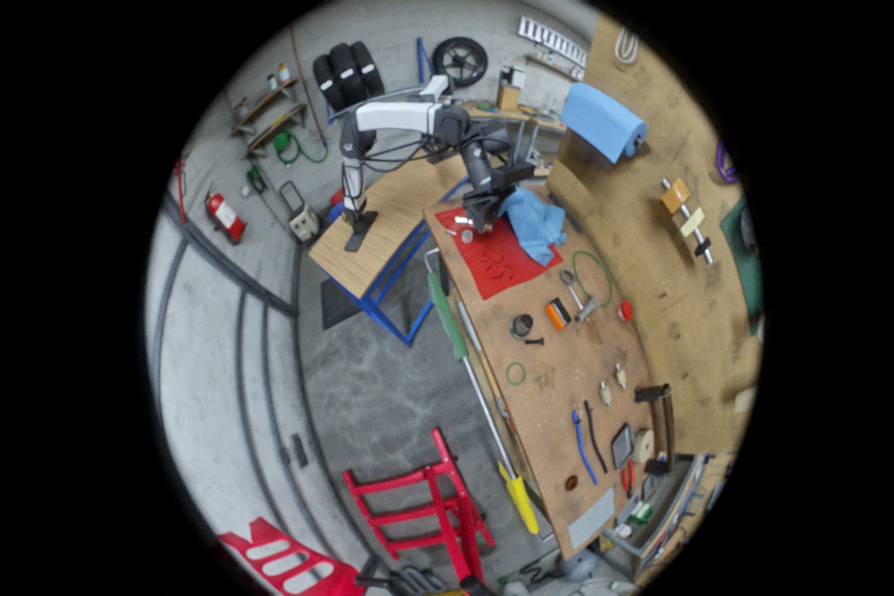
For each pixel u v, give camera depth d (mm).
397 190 712
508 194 349
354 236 611
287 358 1093
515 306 471
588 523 246
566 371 417
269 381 782
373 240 615
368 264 581
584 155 405
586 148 379
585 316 444
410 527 859
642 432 312
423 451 1094
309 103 578
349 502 886
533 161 1782
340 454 1031
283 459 594
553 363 424
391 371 1269
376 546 738
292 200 1318
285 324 1182
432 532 852
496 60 786
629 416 361
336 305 1426
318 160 1167
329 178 1424
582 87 173
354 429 1112
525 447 359
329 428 1092
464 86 1015
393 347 1325
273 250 1092
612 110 151
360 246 607
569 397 395
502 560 714
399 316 1402
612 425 359
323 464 950
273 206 1065
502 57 744
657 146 130
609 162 328
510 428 912
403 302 1439
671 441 189
